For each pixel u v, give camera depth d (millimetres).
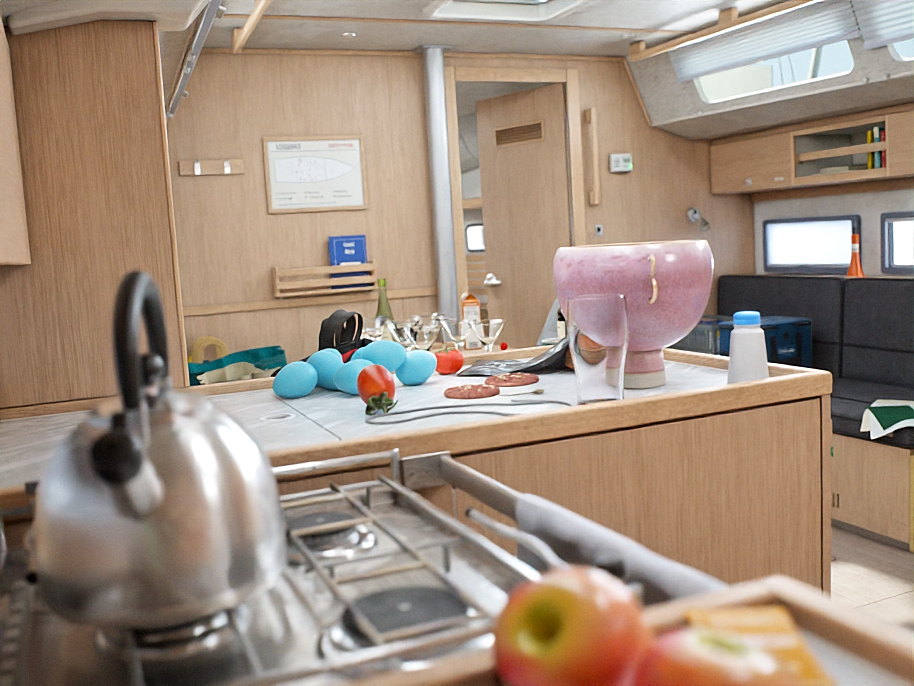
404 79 3991
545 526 831
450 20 3469
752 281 4469
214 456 657
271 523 689
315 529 838
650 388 1392
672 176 4573
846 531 3316
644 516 1217
